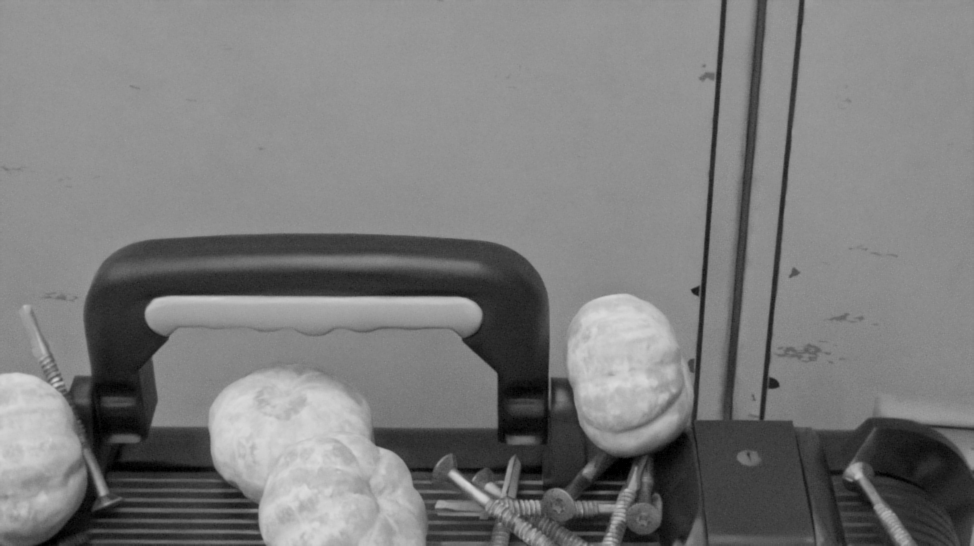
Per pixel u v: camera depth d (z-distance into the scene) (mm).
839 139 763
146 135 809
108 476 650
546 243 811
